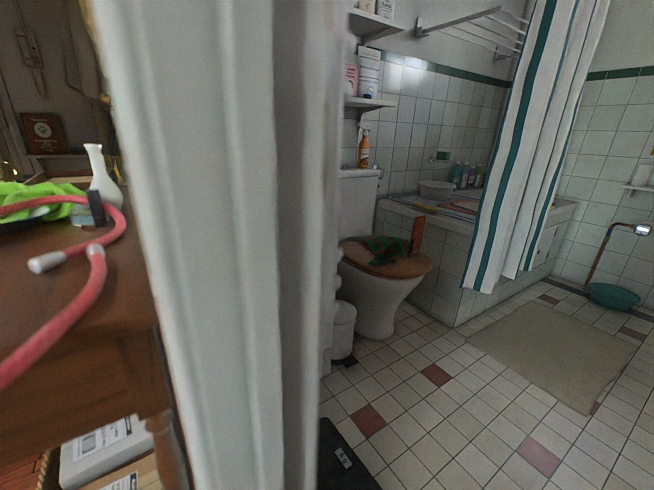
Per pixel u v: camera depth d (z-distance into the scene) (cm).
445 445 96.8
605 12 109.4
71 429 31.5
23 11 193.3
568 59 110.3
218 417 22.3
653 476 90.3
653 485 87.7
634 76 168.9
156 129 14.0
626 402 115.5
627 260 185.5
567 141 127.8
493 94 218.6
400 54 159.3
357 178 147.6
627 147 176.4
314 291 23.5
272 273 19.2
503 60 203.3
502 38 203.9
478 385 120.7
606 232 191.4
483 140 231.5
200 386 20.5
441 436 99.6
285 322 22.9
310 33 16.5
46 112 214.9
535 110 103.9
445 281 153.1
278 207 19.1
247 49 14.0
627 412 111.2
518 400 114.5
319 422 100.3
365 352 136.4
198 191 16.0
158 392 35.4
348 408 108.4
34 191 57.0
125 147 15.6
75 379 30.0
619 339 151.4
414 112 179.7
